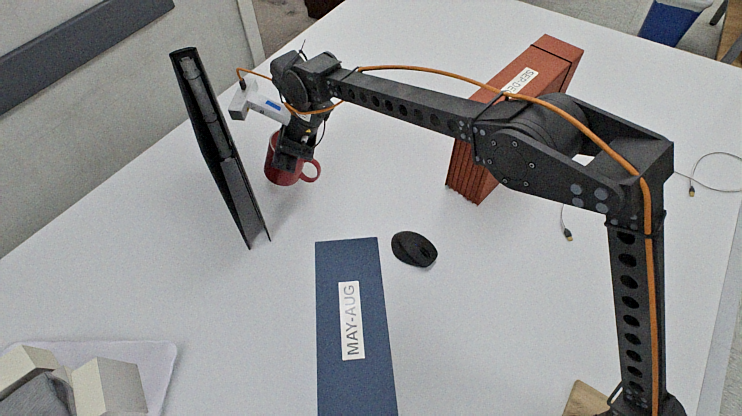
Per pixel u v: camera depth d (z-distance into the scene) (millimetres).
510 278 820
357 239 596
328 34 1304
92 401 609
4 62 919
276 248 863
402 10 1379
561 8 2776
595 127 389
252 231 888
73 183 1193
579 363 726
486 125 400
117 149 1267
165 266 842
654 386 410
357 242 593
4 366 636
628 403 498
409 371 721
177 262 847
